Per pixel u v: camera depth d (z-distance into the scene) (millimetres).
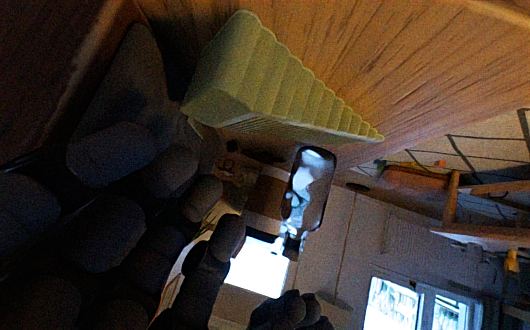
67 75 84
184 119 151
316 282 2890
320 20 86
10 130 79
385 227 3123
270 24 94
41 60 85
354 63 100
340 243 3014
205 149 203
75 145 51
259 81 94
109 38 93
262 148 268
